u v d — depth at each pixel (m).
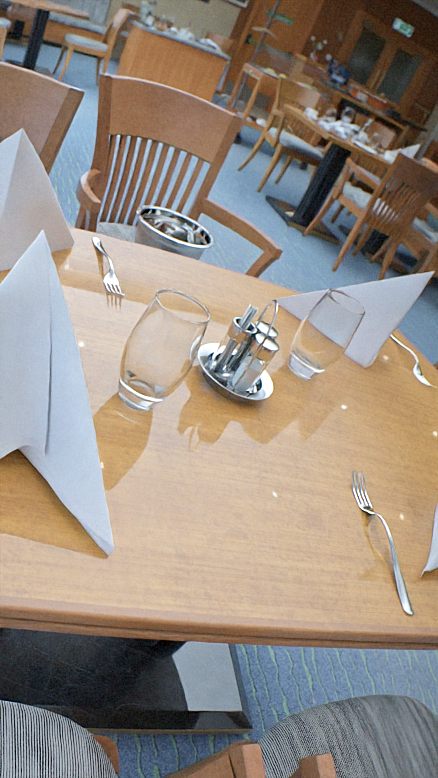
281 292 1.001
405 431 0.804
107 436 0.619
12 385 0.505
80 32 6.717
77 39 4.787
